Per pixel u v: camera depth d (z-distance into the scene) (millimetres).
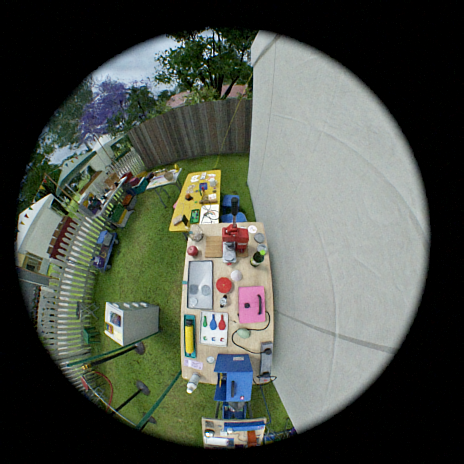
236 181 2205
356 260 172
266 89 378
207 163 2732
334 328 187
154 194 2327
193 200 1333
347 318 153
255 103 687
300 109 234
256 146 1084
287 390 214
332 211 274
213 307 580
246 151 2807
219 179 1499
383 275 77
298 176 457
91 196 1078
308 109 195
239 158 2730
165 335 1003
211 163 2719
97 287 1309
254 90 562
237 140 2502
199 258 731
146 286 1343
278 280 784
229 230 521
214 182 1380
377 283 90
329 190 271
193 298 606
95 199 1155
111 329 514
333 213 270
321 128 194
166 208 2025
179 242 1625
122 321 578
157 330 1014
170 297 1266
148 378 604
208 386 628
